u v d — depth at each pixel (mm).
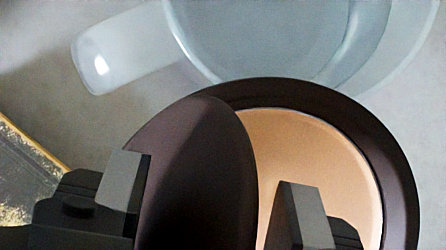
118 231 151
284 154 249
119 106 485
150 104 486
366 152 250
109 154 484
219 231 184
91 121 483
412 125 500
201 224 189
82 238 131
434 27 502
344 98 242
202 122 203
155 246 198
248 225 181
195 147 200
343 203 256
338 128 252
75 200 156
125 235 164
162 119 219
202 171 195
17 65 480
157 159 211
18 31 480
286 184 195
